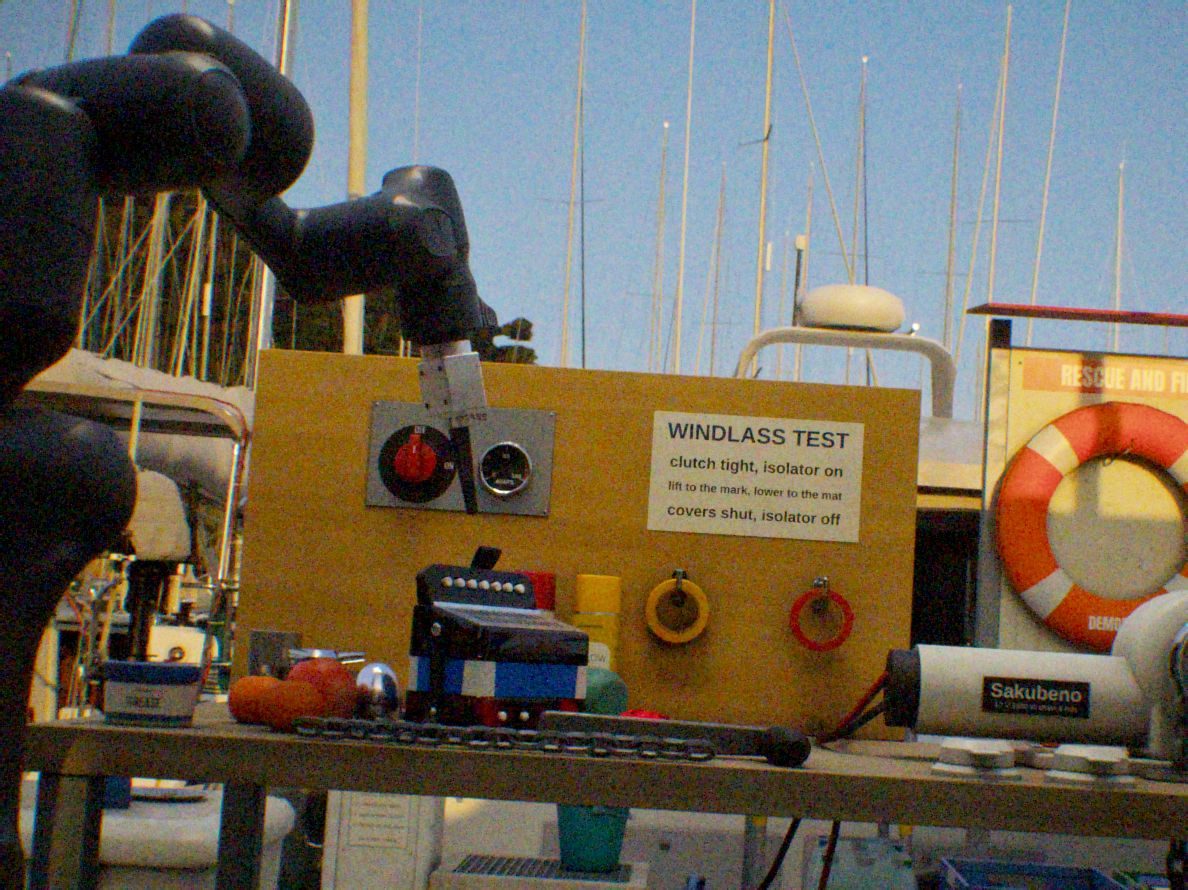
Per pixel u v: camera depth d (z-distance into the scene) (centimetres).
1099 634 471.4
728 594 229.1
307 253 164.5
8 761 114.4
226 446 1138.7
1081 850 586.0
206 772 155.1
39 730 155.3
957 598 882.5
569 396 231.4
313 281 165.9
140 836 255.6
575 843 456.1
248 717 174.8
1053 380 487.1
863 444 231.1
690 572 229.3
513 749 161.1
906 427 231.4
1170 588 474.2
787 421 231.2
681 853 577.7
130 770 155.0
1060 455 475.3
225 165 127.3
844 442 231.0
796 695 227.9
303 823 806.6
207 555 1223.5
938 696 183.0
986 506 483.7
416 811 449.2
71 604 786.2
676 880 576.8
